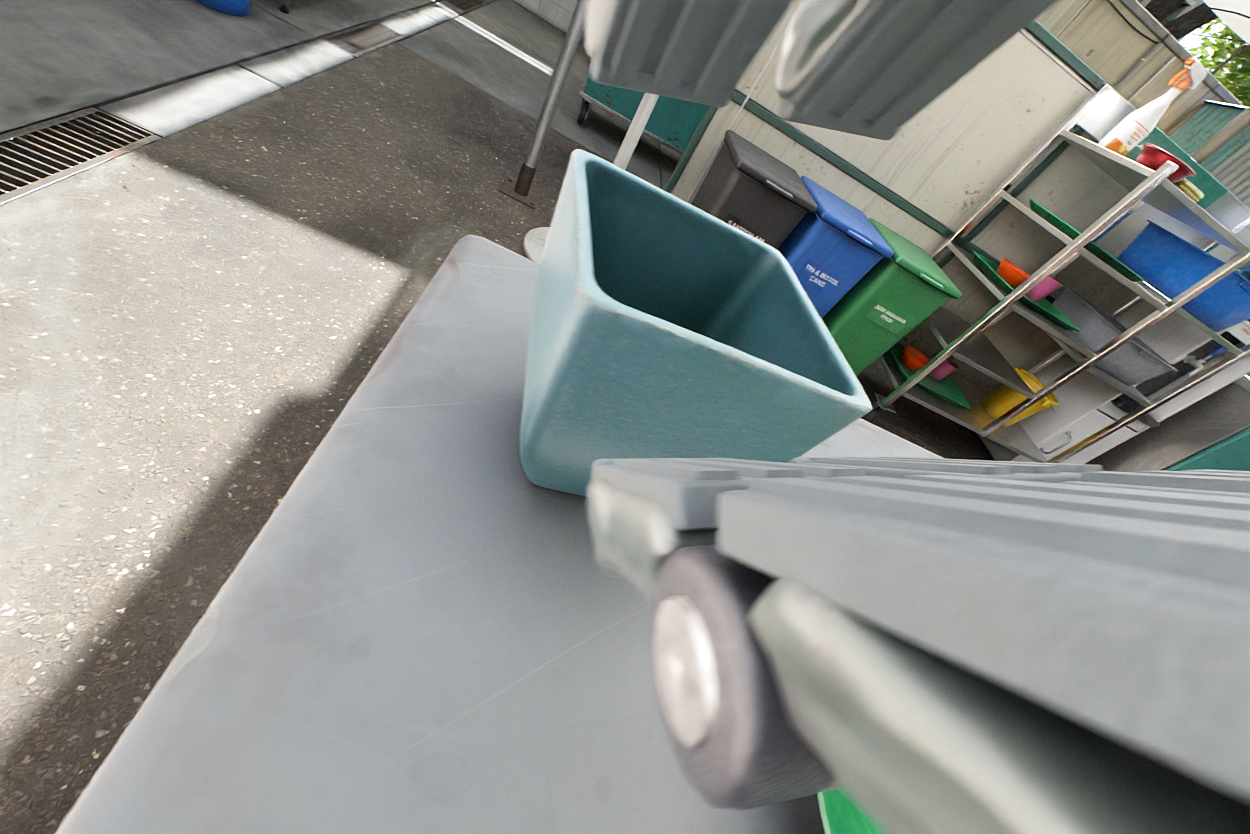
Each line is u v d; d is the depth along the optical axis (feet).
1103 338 6.067
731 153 5.197
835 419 0.435
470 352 0.679
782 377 0.393
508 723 0.416
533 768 0.403
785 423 0.439
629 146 5.030
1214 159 14.293
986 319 5.551
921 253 6.232
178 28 5.385
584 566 0.546
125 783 0.304
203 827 0.305
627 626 0.523
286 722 0.353
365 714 0.376
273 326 3.504
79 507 2.359
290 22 6.739
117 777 0.306
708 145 5.963
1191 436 7.053
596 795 0.411
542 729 0.424
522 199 6.490
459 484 0.540
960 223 6.457
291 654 0.379
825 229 5.327
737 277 0.630
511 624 0.469
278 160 4.719
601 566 0.178
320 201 4.615
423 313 0.691
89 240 3.277
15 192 3.254
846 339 6.317
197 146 4.330
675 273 0.618
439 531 0.495
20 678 1.936
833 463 0.206
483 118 7.681
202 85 4.927
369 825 0.339
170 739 0.323
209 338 3.221
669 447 0.464
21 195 3.262
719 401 0.414
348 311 3.911
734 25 0.183
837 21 0.194
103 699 2.001
